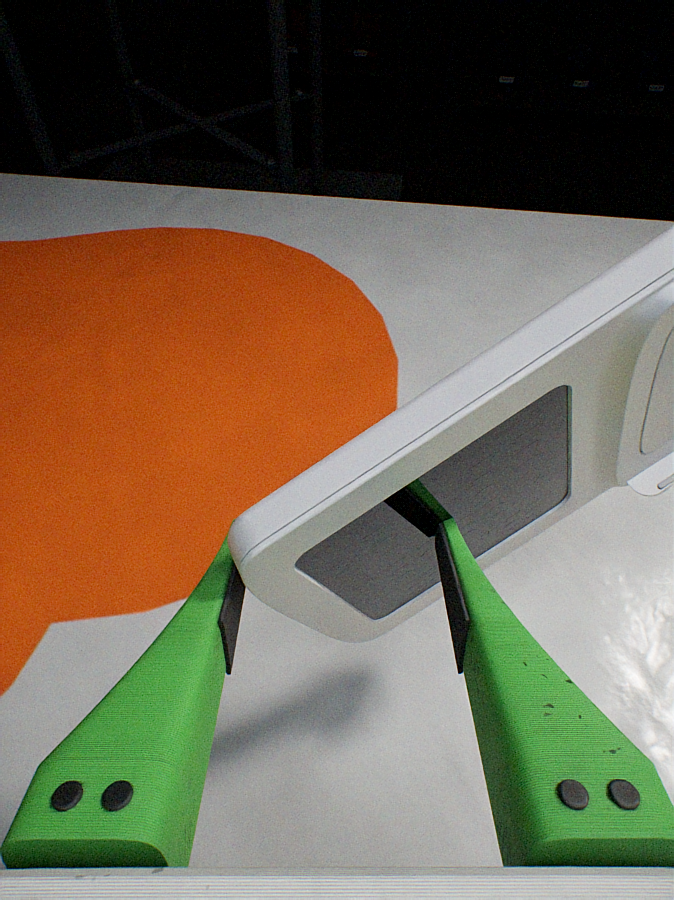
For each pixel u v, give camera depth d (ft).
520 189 7.647
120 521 1.056
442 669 0.886
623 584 0.980
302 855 0.734
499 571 0.995
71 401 1.254
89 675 0.878
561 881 0.237
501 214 1.787
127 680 0.357
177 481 1.116
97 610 0.945
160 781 0.301
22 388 1.279
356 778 0.790
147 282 1.543
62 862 0.286
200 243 1.670
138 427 1.206
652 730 0.832
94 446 1.172
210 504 1.082
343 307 1.476
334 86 9.949
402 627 0.929
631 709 0.850
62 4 13.386
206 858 0.732
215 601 0.424
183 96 9.722
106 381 1.295
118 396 1.265
